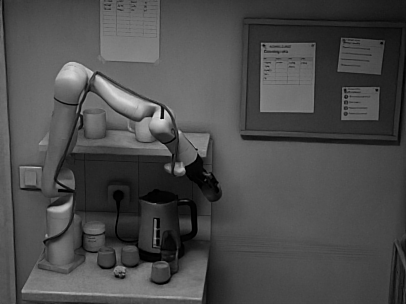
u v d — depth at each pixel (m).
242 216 3.555
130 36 3.369
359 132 3.406
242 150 3.475
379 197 3.496
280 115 3.406
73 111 3.033
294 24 3.296
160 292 3.170
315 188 3.502
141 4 3.331
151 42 3.370
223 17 3.329
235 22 3.332
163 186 3.528
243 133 3.430
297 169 3.484
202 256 3.447
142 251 3.415
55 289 3.181
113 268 3.340
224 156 3.487
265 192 3.520
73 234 3.321
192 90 3.418
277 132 3.421
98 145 3.292
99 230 3.443
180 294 3.158
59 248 3.298
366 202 3.506
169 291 3.178
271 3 3.303
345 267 3.591
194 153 3.114
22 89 3.459
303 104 3.385
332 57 3.329
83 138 3.365
